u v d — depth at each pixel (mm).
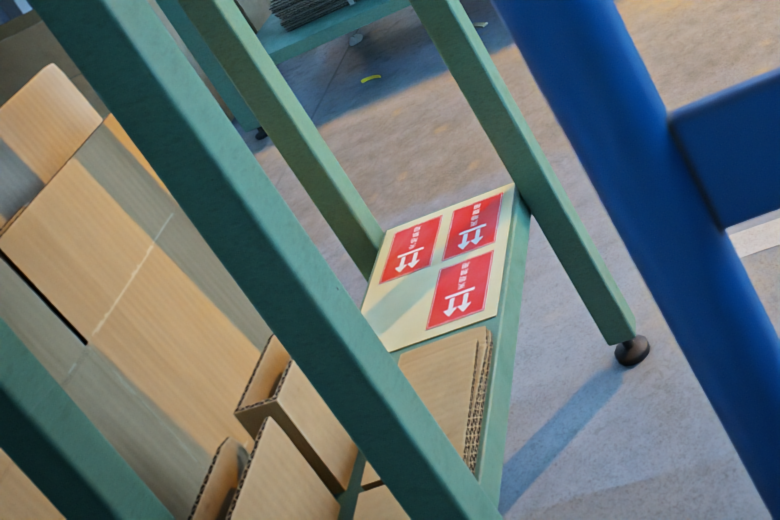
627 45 236
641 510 981
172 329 967
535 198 1074
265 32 2483
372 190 1879
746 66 1627
